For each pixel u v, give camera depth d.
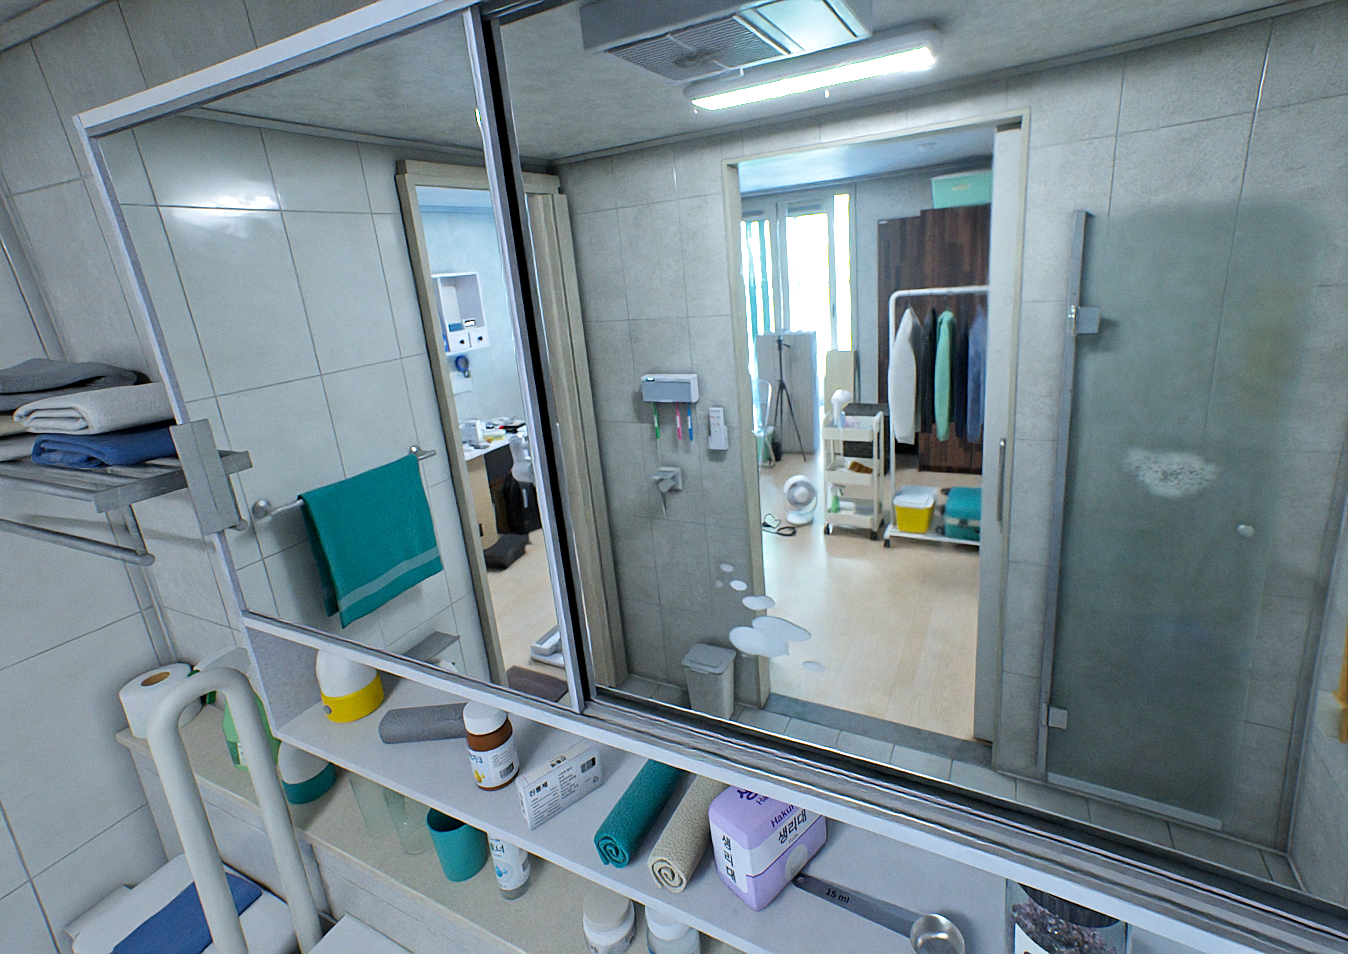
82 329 1.156
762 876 0.557
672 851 0.592
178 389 0.756
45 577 1.202
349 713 0.869
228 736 1.144
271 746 1.156
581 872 0.636
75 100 0.958
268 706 0.866
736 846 0.556
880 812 0.451
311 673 0.915
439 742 0.821
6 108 1.050
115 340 1.114
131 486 0.768
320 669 0.858
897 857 0.612
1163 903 0.378
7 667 1.171
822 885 0.585
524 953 0.804
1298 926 0.365
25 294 1.164
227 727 1.138
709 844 0.643
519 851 0.858
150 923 1.119
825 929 0.554
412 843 0.974
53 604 1.214
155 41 0.837
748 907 0.578
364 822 1.021
